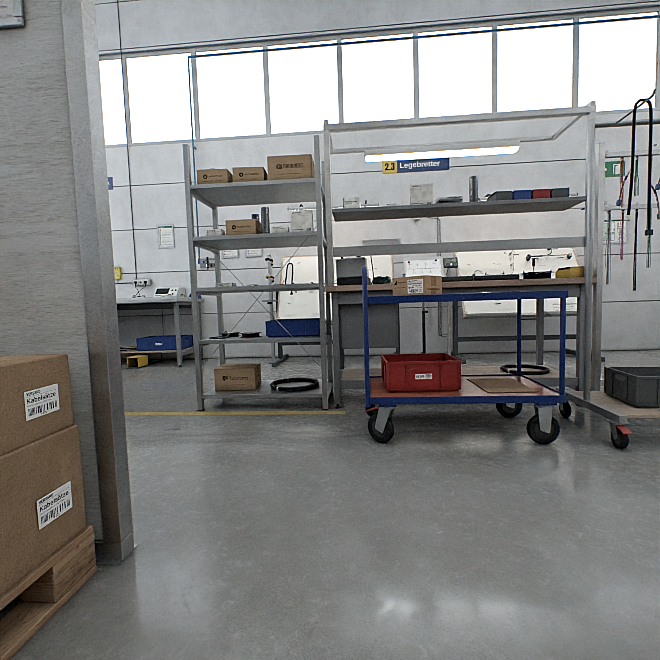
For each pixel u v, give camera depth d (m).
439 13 4.909
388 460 1.782
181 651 0.825
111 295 1.102
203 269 5.410
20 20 1.025
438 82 5.020
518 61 4.923
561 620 0.874
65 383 1.015
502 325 5.138
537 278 2.694
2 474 0.823
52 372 0.973
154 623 0.900
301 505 1.407
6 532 0.830
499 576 1.018
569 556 1.088
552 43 4.875
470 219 5.069
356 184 5.153
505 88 4.960
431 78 5.023
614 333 5.031
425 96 5.046
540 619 0.878
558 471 1.617
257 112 5.236
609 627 0.852
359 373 2.934
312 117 5.182
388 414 1.945
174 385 3.658
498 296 1.840
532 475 1.588
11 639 0.843
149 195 5.393
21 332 1.104
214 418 2.537
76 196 1.050
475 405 2.656
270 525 1.286
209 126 5.302
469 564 1.067
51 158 1.058
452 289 2.565
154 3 5.188
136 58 5.313
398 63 5.042
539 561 1.071
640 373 2.210
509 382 2.183
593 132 1.990
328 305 3.065
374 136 5.088
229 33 5.138
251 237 2.609
